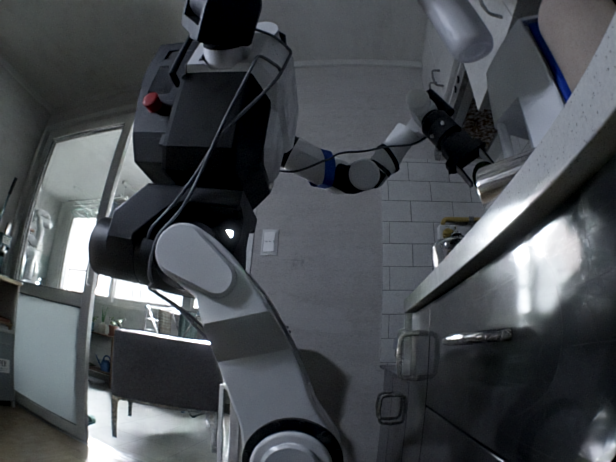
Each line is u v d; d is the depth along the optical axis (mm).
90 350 3465
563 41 133
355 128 1704
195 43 624
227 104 538
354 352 1360
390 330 1359
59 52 1635
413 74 1781
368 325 1389
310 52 1826
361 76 1817
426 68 1593
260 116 556
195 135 535
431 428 458
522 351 217
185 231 500
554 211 186
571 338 151
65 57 1695
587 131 117
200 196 541
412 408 639
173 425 2260
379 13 1498
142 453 1489
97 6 1358
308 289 1474
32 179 2045
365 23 1577
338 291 1454
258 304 469
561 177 152
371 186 850
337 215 1565
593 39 107
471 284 366
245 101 538
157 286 531
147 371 1812
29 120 1970
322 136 1713
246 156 542
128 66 1888
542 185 172
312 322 1426
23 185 1999
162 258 488
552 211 195
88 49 1674
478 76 878
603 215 128
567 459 115
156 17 1526
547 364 175
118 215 541
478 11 759
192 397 1850
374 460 1187
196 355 1940
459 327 398
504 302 267
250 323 466
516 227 229
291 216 1594
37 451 968
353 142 1678
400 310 1380
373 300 1420
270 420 438
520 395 205
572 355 146
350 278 1465
